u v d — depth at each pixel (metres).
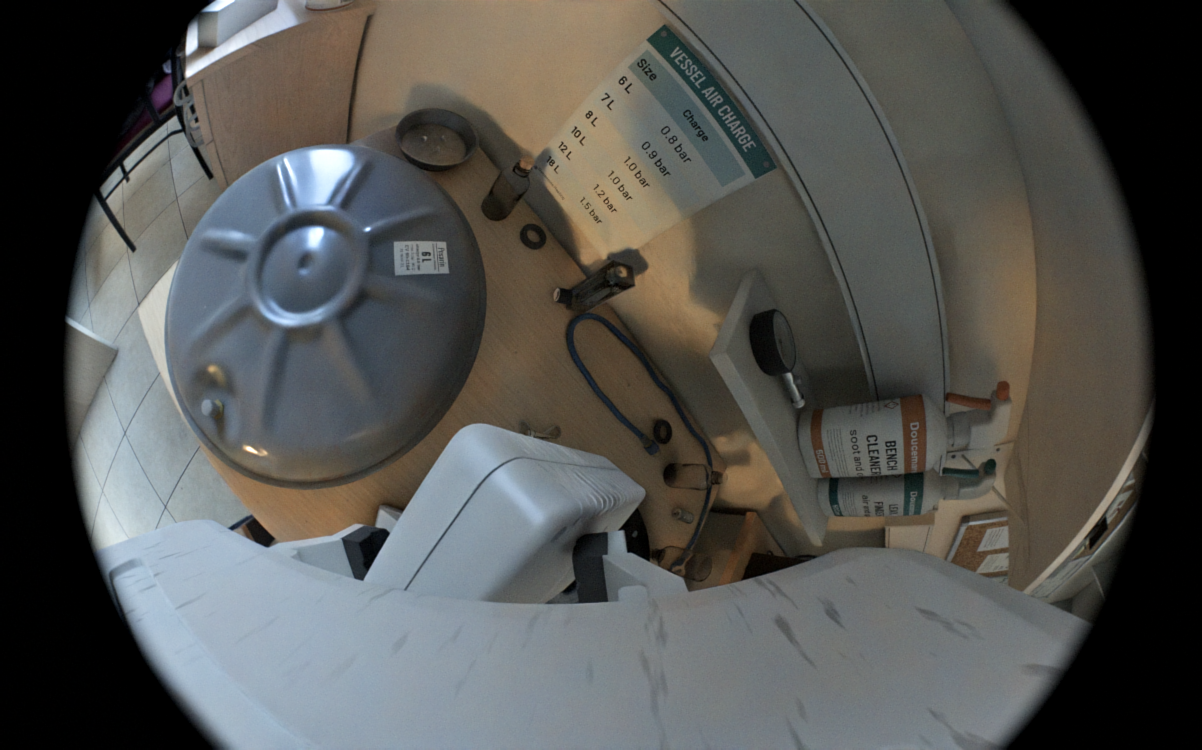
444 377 0.239
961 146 0.106
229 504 0.425
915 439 0.206
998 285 0.146
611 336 0.455
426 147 0.299
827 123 0.153
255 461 0.129
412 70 0.293
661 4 0.138
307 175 0.157
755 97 0.168
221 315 0.109
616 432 0.431
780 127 0.176
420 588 0.058
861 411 0.257
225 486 0.429
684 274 0.368
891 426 0.224
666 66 0.202
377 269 0.200
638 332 0.480
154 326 0.081
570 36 0.209
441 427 0.290
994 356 0.182
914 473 0.246
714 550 0.644
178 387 0.088
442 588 0.057
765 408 0.258
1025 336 0.141
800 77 0.139
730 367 0.234
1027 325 0.134
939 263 0.185
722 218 0.295
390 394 0.200
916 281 0.187
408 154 0.266
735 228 0.295
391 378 0.201
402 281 0.213
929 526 0.338
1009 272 0.130
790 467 0.282
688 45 0.180
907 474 0.253
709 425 0.546
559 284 0.412
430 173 0.311
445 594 0.056
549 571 0.083
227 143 0.169
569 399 0.393
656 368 0.505
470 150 0.329
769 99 0.164
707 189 0.277
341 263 0.181
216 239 0.101
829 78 0.127
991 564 0.294
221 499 0.407
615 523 0.131
